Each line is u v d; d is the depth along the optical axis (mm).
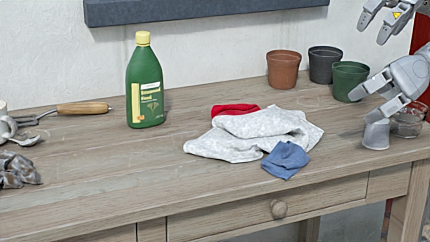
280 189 1292
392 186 1493
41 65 1556
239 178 1280
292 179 1295
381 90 1324
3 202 1178
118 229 1214
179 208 1204
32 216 1137
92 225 1138
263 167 1320
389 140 1458
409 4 1284
